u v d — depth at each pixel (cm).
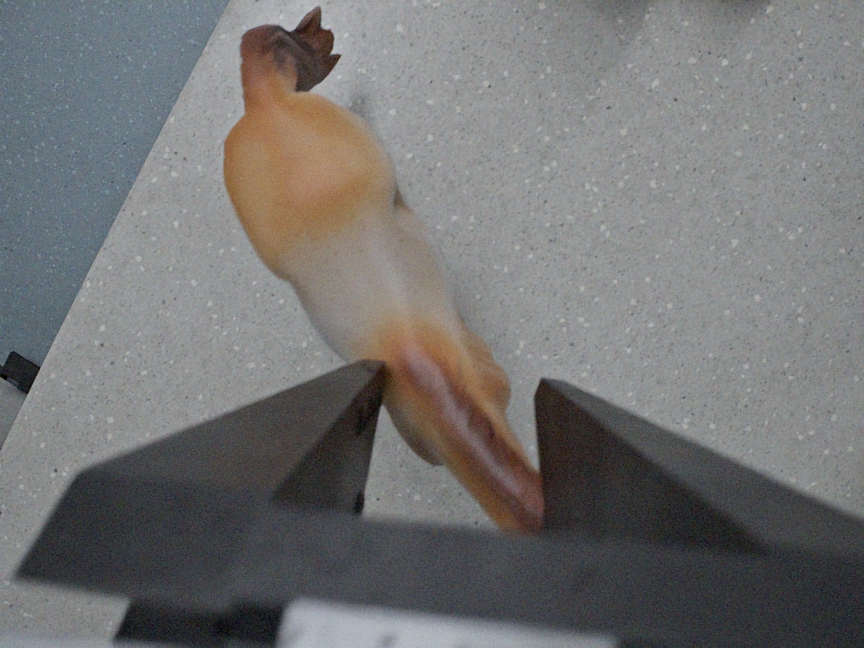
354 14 24.3
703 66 24.1
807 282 25.6
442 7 24.1
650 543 6.4
